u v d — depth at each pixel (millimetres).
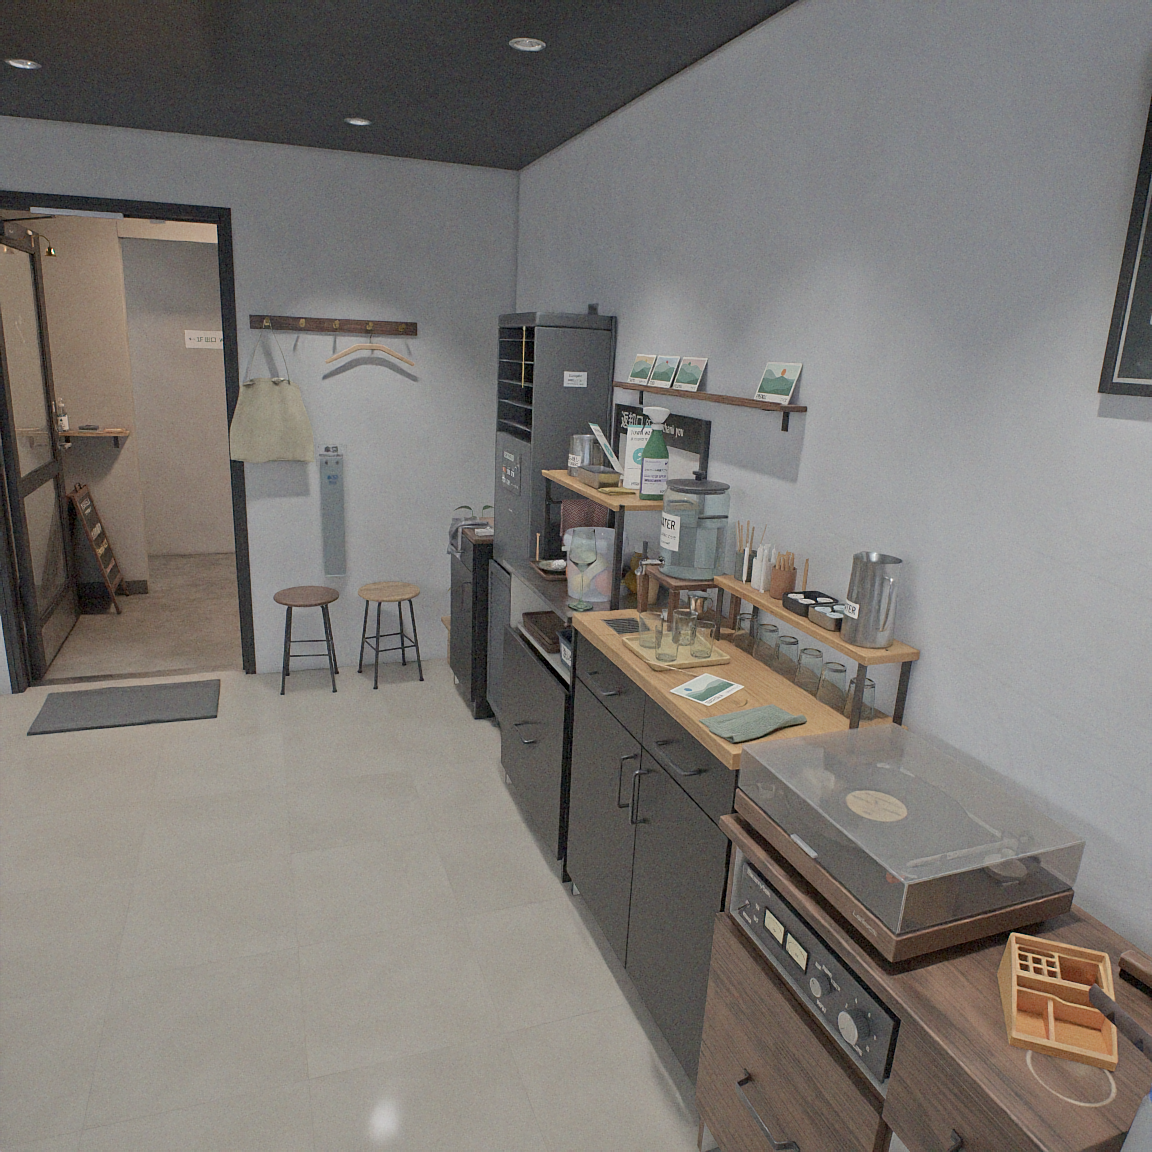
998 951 1185
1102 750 1278
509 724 3011
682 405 2511
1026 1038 1010
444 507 4197
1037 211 1334
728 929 1531
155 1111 1749
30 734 3348
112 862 2578
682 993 1815
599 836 2244
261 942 2272
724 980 1553
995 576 1457
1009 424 1412
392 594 3930
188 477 6067
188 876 2533
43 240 4566
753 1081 1470
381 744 3436
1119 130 1195
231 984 2116
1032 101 1328
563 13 2014
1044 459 1351
